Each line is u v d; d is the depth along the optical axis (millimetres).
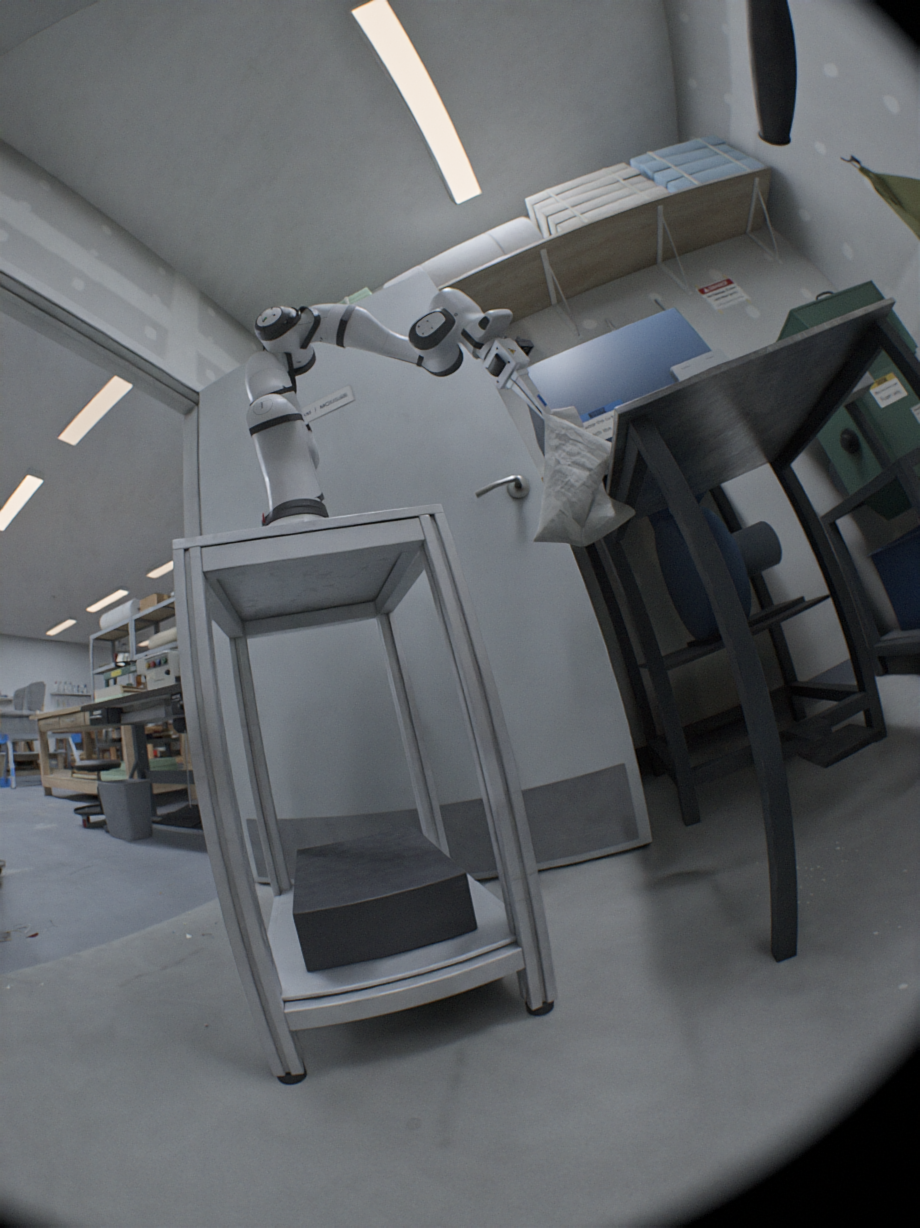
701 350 884
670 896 450
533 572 977
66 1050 252
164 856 1372
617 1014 252
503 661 950
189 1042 328
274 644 1245
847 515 905
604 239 1401
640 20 706
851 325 287
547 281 1634
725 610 371
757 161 876
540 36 938
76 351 1411
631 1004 258
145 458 3570
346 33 978
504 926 408
